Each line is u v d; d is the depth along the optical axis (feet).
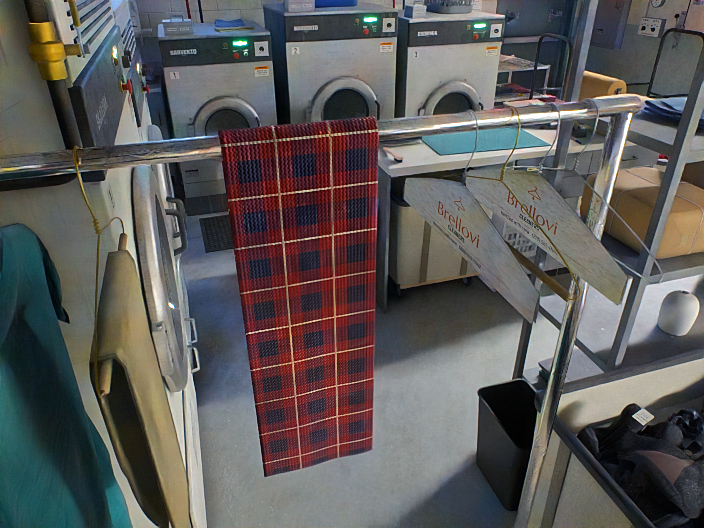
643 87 17.179
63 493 2.480
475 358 9.025
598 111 2.502
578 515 4.596
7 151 2.902
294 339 2.619
